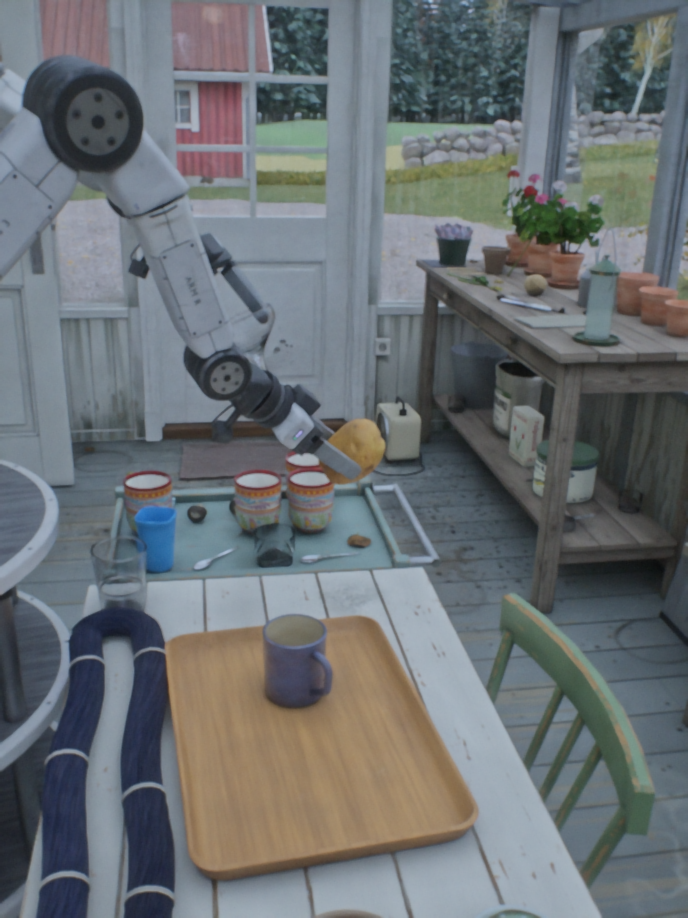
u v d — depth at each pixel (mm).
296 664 1069
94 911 815
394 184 18479
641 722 2201
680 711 2245
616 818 914
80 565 2894
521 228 3653
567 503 2907
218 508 1756
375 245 3858
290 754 1017
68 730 1000
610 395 3335
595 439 3477
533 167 3840
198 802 940
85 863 837
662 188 2896
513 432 3267
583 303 2928
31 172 871
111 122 879
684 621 2553
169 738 1047
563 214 3227
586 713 1058
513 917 801
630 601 2760
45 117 849
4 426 3366
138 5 3361
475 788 980
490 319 3009
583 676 1064
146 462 3755
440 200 14982
